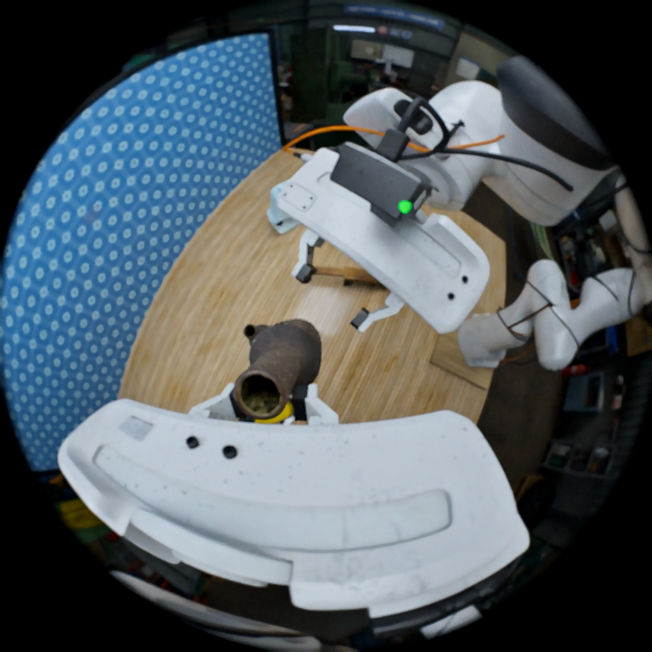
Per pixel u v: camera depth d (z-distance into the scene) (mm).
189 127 330
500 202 1986
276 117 616
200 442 62
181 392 534
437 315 147
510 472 1141
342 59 545
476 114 71
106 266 341
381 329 601
